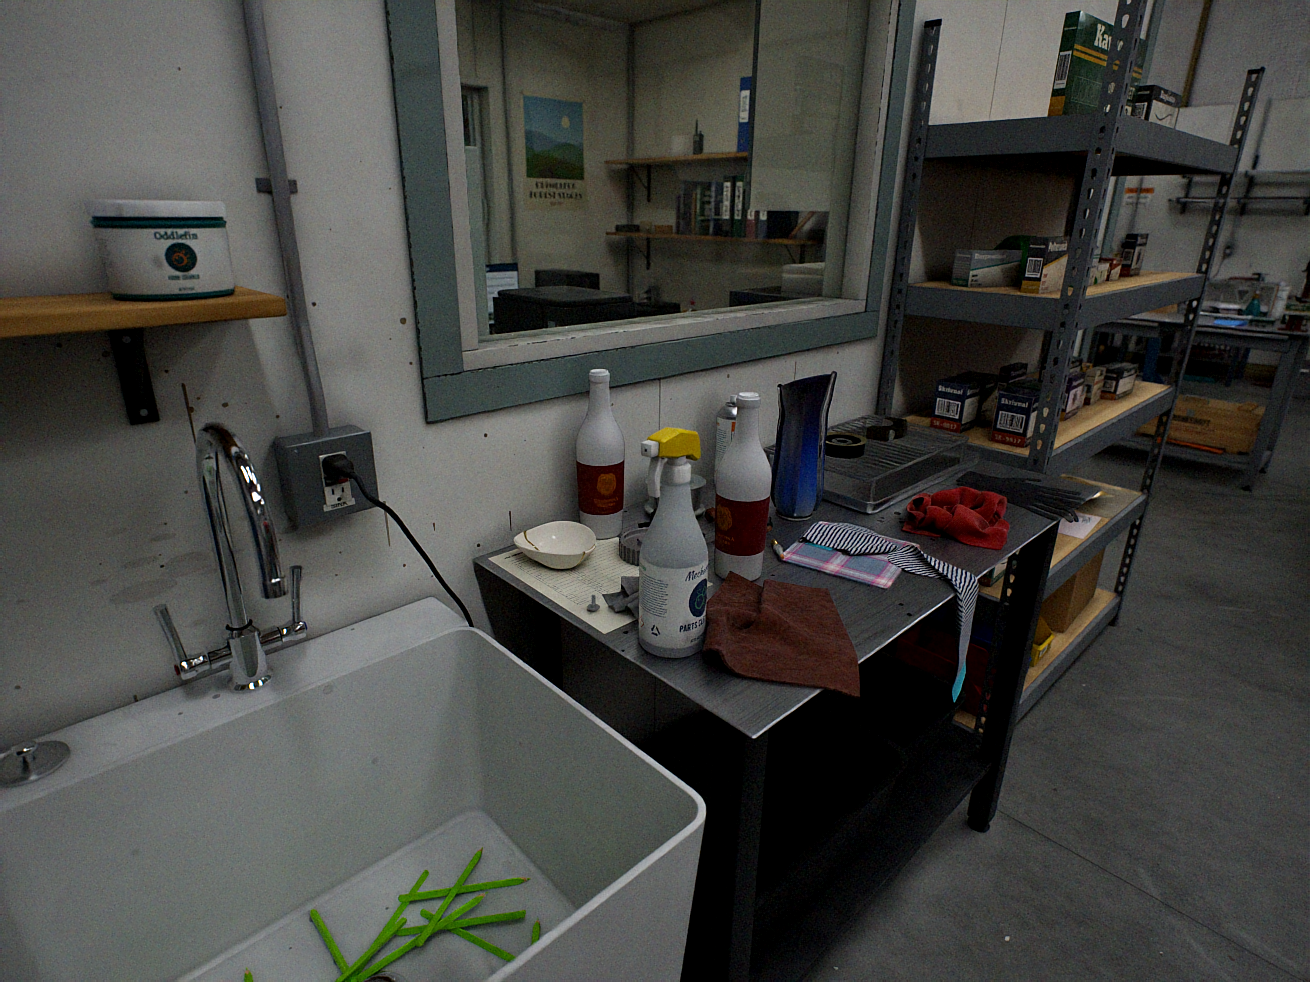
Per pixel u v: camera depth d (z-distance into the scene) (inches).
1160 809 74.23
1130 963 58.90
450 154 38.87
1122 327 170.32
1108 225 110.54
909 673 73.41
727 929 38.91
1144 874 66.88
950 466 63.91
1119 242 294.61
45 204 28.56
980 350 91.56
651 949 28.99
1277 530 140.80
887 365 74.98
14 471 30.01
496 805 43.32
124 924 32.66
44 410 30.17
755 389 62.35
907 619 40.06
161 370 32.61
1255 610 112.04
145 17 29.15
